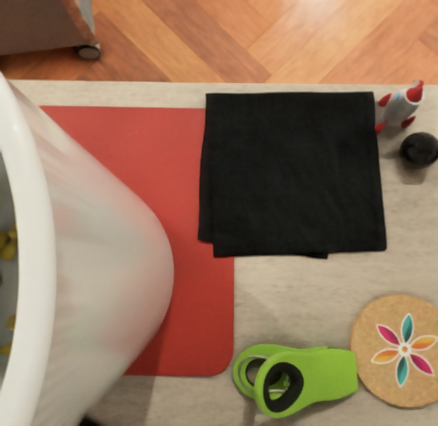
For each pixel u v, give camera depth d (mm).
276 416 287
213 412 339
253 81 1325
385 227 361
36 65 1334
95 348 132
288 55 1339
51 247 88
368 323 344
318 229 358
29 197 88
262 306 353
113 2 1370
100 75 1328
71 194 118
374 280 356
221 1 1371
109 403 340
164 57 1338
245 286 355
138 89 385
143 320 217
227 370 344
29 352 83
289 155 369
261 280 356
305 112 375
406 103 325
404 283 356
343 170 367
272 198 363
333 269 358
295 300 353
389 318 345
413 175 371
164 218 362
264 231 358
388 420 338
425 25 1356
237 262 359
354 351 341
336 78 1326
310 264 358
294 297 354
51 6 1064
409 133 378
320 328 350
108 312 142
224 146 368
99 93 384
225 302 351
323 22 1358
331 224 359
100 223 140
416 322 344
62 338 101
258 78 1326
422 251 360
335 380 322
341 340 348
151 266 229
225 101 372
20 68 1332
